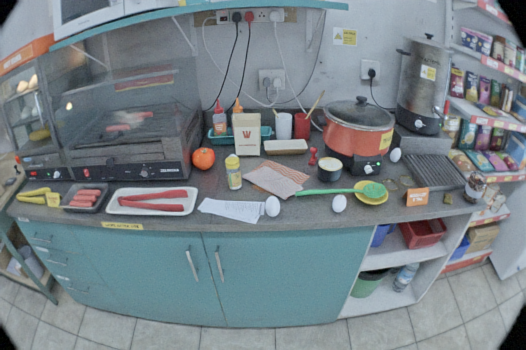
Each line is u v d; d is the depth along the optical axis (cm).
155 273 96.7
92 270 100.1
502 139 114.3
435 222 105.8
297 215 79.4
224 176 96.7
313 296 104.5
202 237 84.9
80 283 109.4
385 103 117.8
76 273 103.8
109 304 119.2
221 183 93.4
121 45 101.7
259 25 99.8
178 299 107.8
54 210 82.1
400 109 102.0
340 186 89.7
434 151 100.4
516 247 107.5
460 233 90.5
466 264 140.6
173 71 80.2
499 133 111.9
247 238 83.4
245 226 77.6
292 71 111.3
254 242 84.4
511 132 113.7
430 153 101.1
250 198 86.5
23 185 113.7
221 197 87.4
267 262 90.3
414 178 91.4
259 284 98.4
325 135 97.3
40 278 124.5
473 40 77.5
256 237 83.1
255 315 114.4
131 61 106.7
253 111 119.2
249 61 109.0
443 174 89.5
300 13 96.3
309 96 117.8
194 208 83.4
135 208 83.5
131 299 112.1
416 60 84.4
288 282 97.7
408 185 87.0
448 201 77.5
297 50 105.8
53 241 90.8
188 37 102.2
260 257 88.8
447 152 100.4
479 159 104.6
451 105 102.2
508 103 90.7
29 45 60.2
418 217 76.6
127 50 103.4
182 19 97.3
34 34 89.2
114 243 87.5
